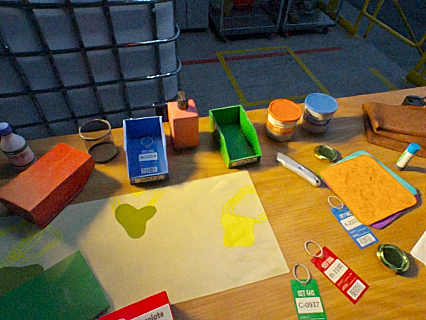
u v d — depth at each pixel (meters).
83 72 1.611
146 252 0.672
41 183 0.696
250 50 3.146
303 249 0.701
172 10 1.618
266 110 1.062
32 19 1.346
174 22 1.701
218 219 0.741
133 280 0.629
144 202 0.763
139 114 1.931
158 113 1.972
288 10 3.135
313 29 3.597
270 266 0.667
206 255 0.675
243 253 0.684
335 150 0.939
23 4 1.294
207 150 0.906
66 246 0.672
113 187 0.791
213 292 0.622
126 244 0.683
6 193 0.672
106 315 0.538
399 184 0.846
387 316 0.614
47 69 1.538
